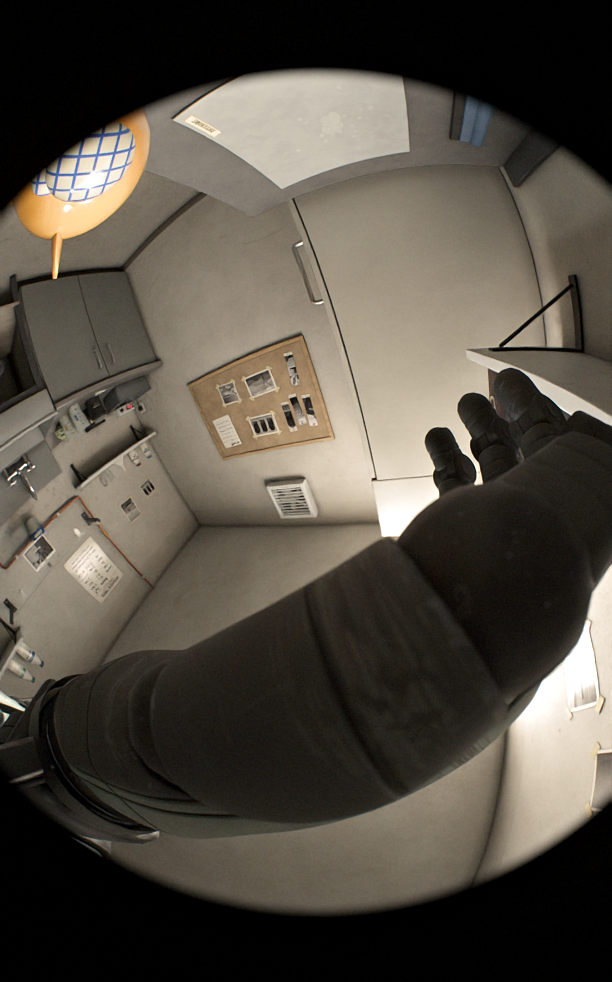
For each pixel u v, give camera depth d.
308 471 1.532
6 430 0.466
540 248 0.199
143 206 0.466
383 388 0.554
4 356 0.520
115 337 0.968
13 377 0.628
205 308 1.039
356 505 1.588
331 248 0.375
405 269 0.369
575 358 0.202
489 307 0.358
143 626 1.345
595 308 0.154
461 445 0.576
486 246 0.271
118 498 1.505
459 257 0.312
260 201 0.264
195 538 2.132
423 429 0.585
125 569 1.488
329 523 1.755
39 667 0.625
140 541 1.655
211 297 0.994
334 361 1.090
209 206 0.633
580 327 0.210
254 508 1.888
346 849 0.219
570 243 0.119
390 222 0.304
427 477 0.663
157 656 0.057
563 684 0.265
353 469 1.432
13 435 0.504
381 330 0.472
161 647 1.175
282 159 0.147
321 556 1.526
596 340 0.187
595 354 0.203
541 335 0.342
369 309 0.449
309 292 0.494
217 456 1.671
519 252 0.245
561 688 0.266
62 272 0.516
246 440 1.505
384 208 0.283
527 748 0.271
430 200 0.240
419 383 0.520
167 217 0.656
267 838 0.273
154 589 1.664
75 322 0.701
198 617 1.340
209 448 1.647
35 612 0.747
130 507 1.600
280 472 1.598
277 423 1.374
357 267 0.393
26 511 0.817
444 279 0.356
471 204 0.213
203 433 1.579
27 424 0.567
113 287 0.848
